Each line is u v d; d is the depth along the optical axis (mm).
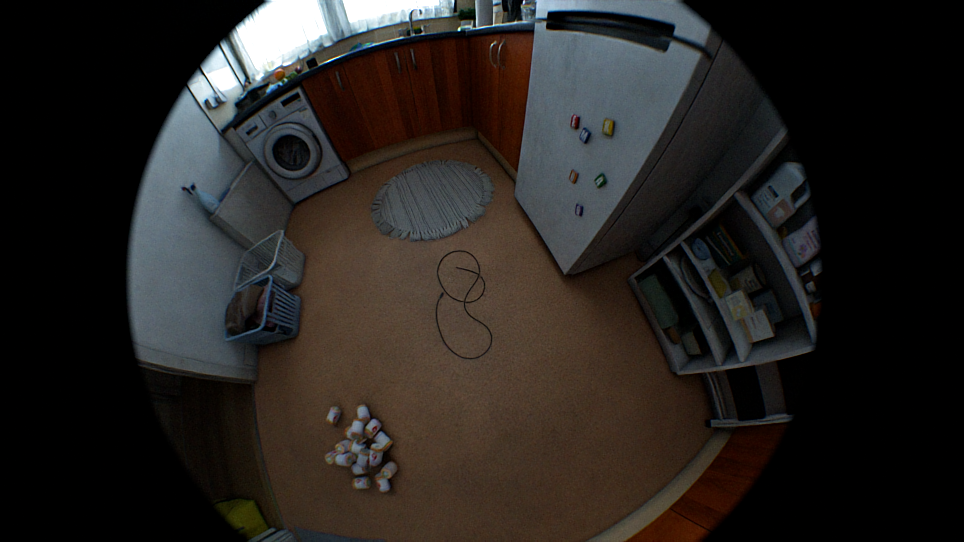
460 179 1223
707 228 492
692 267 547
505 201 1116
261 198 898
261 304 624
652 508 309
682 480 336
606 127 333
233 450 421
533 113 566
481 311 826
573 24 242
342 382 693
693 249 453
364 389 684
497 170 1267
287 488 407
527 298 843
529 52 454
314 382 685
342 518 387
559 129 493
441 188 1188
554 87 411
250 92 454
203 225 476
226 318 559
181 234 336
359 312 839
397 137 1248
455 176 1242
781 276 200
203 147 380
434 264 938
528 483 502
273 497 352
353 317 829
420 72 869
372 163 1405
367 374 713
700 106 153
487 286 876
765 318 228
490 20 640
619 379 655
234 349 581
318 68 575
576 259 681
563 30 271
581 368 695
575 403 634
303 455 515
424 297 863
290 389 658
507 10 405
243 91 539
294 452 514
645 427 539
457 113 1225
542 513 429
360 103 911
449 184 1203
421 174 1278
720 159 312
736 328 322
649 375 641
